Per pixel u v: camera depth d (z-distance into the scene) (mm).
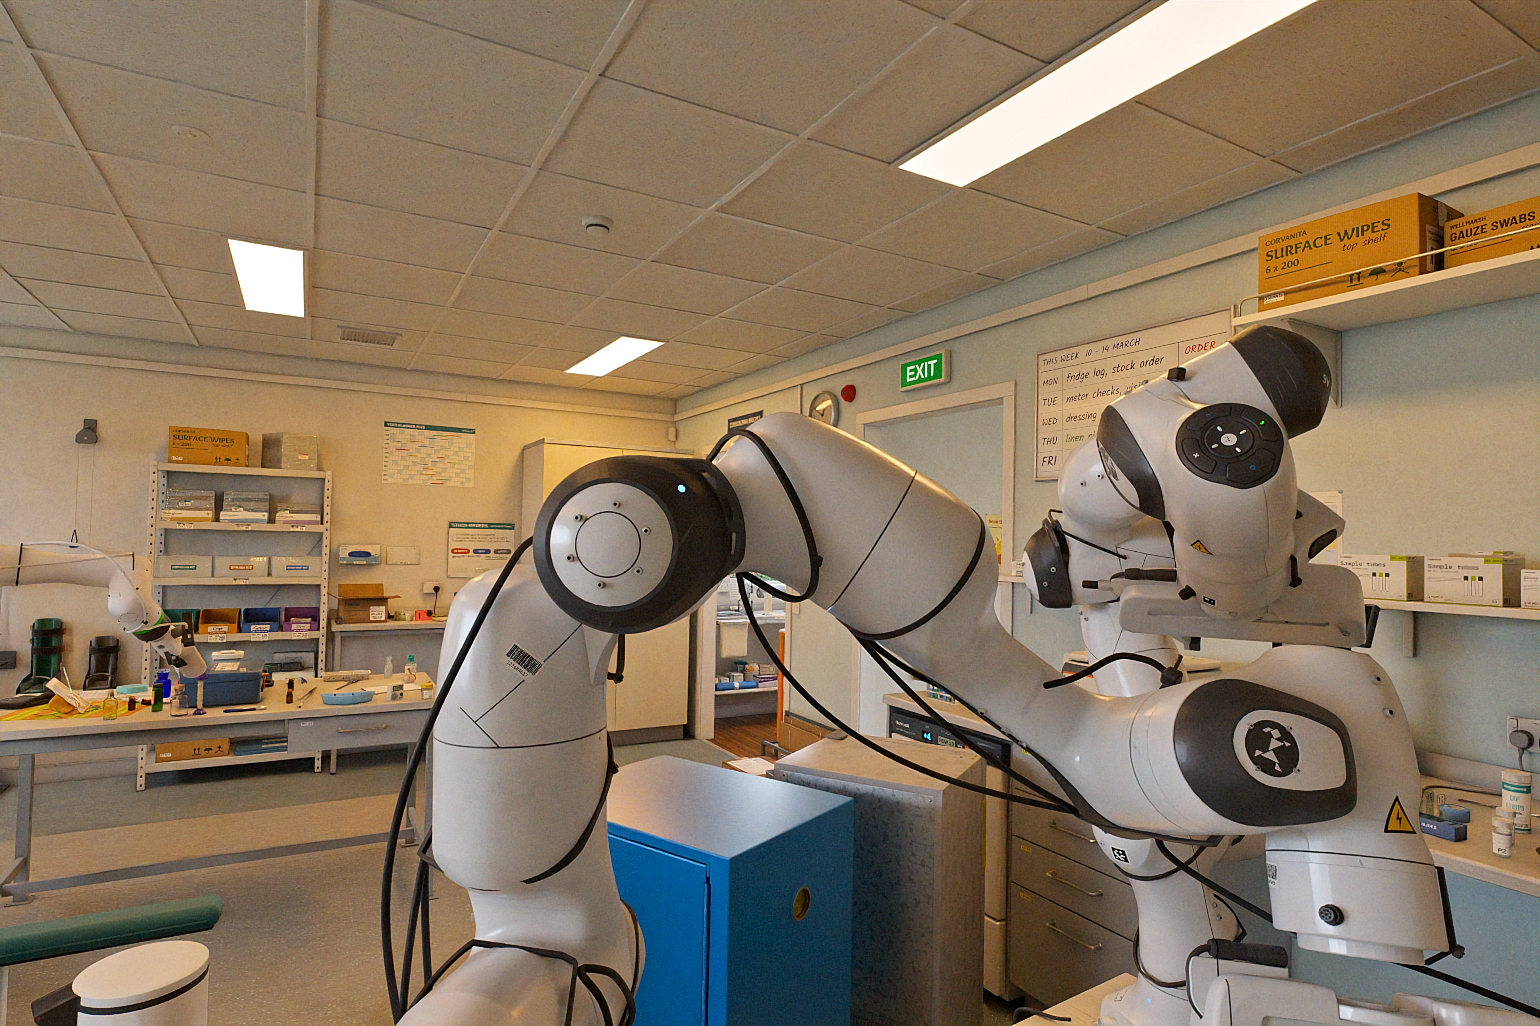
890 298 3803
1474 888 2055
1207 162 2404
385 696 3370
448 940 2975
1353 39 1814
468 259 3390
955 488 4812
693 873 1544
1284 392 650
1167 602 759
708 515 461
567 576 445
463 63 1980
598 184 2628
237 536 5174
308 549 5364
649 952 1601
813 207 2789
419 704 3280
